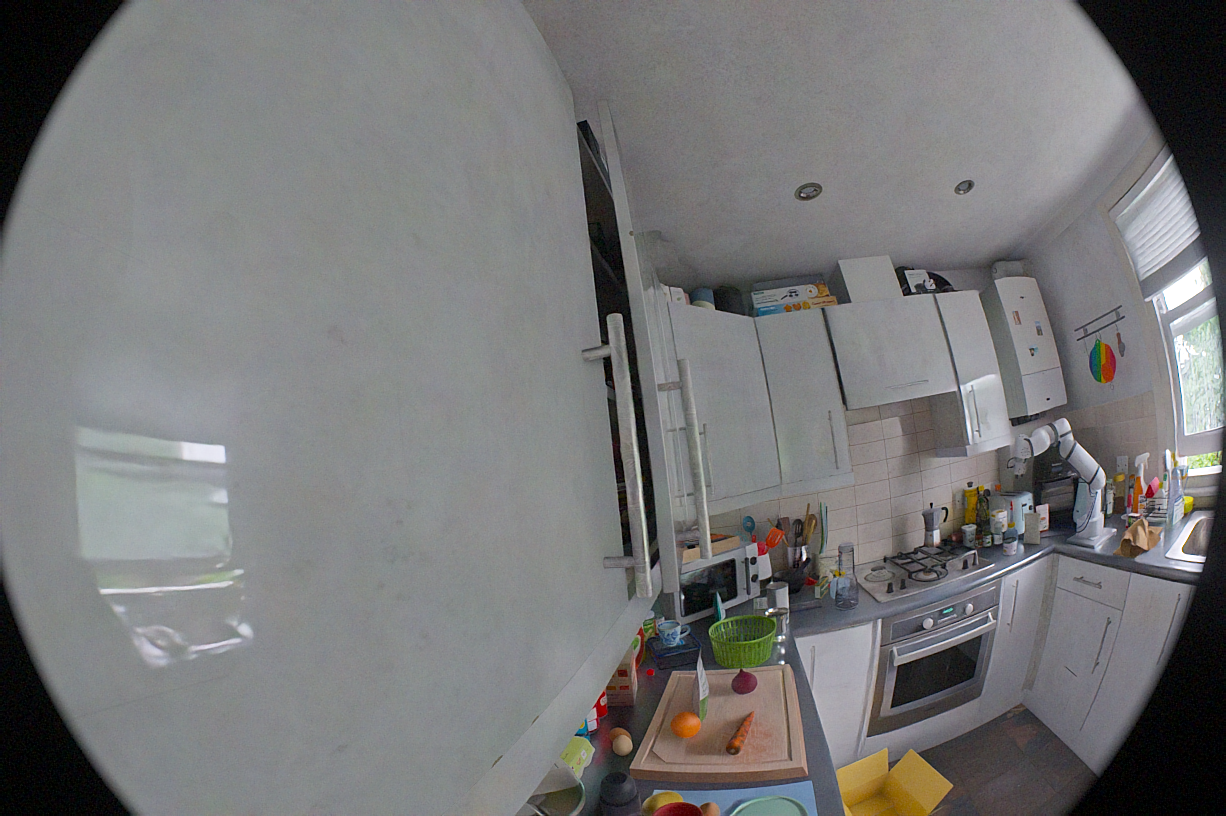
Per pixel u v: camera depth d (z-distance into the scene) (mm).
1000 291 1173
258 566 65
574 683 223
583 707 226
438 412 150
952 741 727
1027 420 1241
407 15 123
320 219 96
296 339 89
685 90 704
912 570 1212
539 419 240
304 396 90
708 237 1376
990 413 1160
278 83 66
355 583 94
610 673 288
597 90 699
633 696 823
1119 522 427
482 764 115
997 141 578
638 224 676
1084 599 444
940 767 624
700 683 678
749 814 355
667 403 623
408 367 136
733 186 1073
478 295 191
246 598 59
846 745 918
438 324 157
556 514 241
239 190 64
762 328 1567
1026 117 407
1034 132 438
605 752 621
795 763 436
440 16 153
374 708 82
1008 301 1152
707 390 1363
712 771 479
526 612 183
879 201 1074
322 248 98
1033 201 766
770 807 357
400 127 133
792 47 536
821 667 1042
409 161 140
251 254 72
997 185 783
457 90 178
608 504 347
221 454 62
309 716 61
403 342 135
